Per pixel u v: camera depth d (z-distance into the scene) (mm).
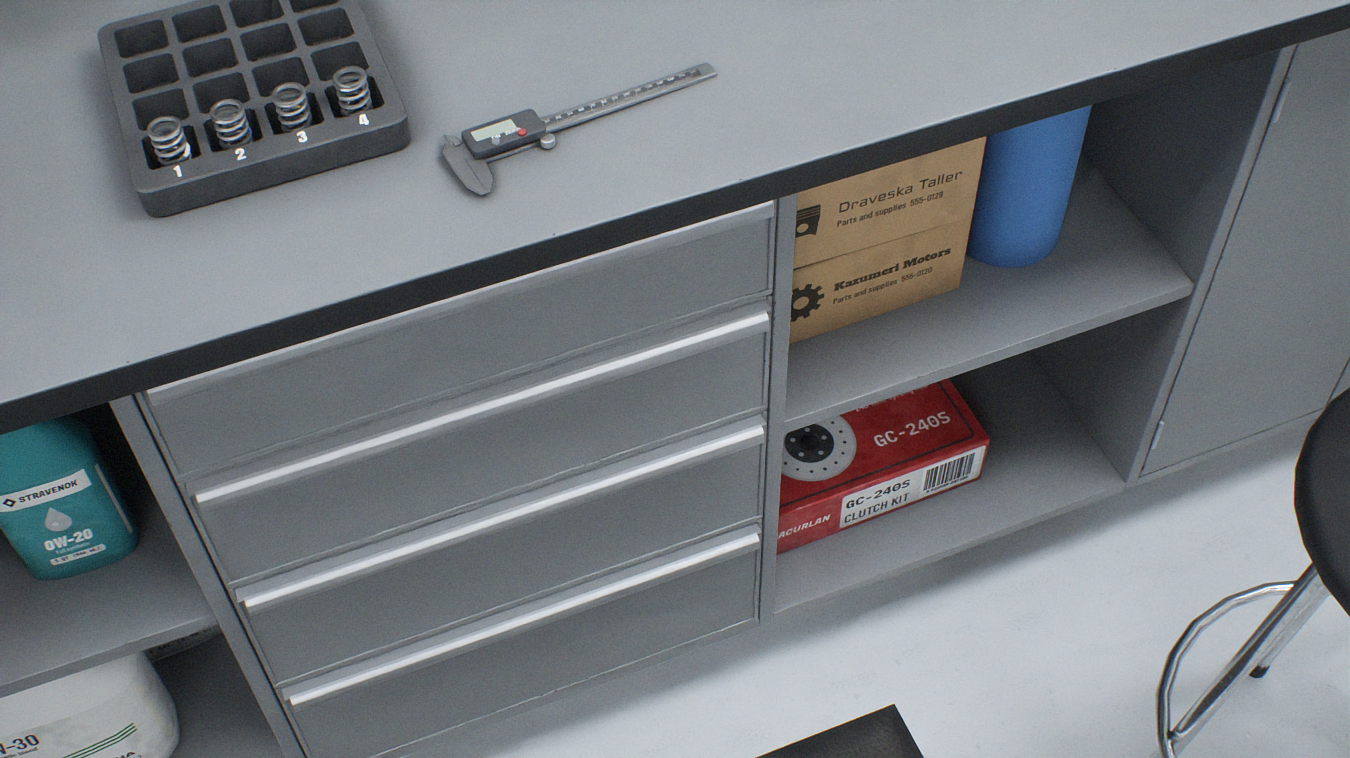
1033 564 1984
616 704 1871
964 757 1815
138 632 1364
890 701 1864
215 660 1754
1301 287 1692
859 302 1554
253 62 1210
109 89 1242
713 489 1533
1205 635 1911
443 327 1208
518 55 1256
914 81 1223
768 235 1277
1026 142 1486
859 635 1924
